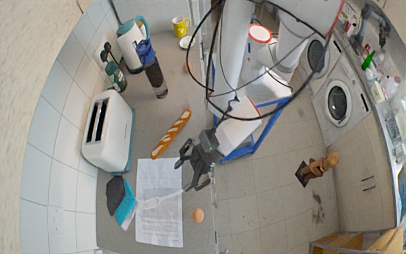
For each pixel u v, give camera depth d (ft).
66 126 1.265
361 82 2.532
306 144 4.862
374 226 1.698
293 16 0.624
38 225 0.553
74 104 1.430
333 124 4.060
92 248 1.329
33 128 0.699
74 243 1.025
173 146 1.952
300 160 4.669
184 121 1.998
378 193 1.809
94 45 1.806
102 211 1.629
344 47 2.903
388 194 1.400
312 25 0.566
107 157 1.404
